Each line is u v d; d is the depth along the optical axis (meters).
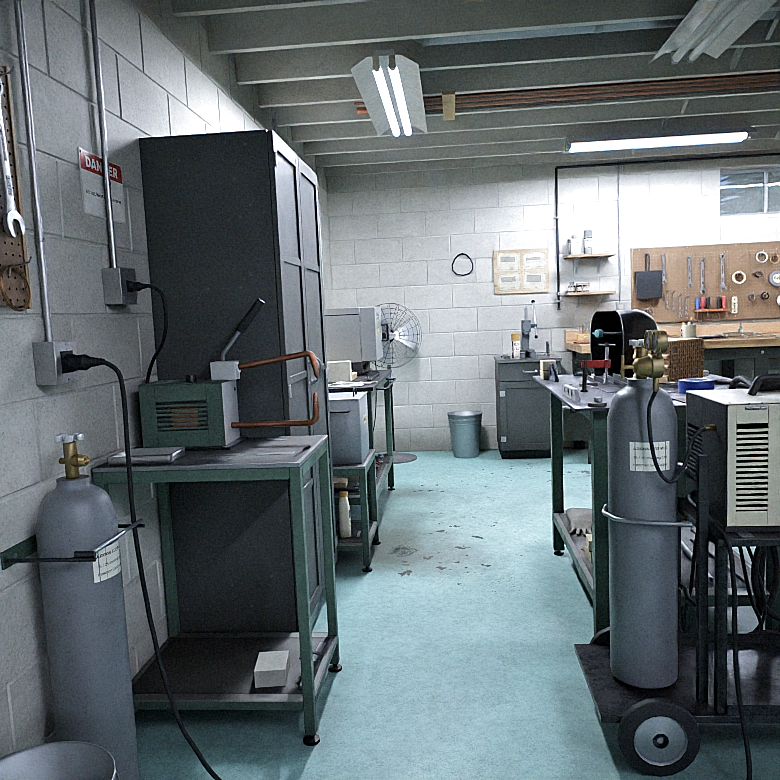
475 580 3.160
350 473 3.285
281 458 1.983
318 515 2.859
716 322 5.871
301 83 3.875
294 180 2.665
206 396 2.164
